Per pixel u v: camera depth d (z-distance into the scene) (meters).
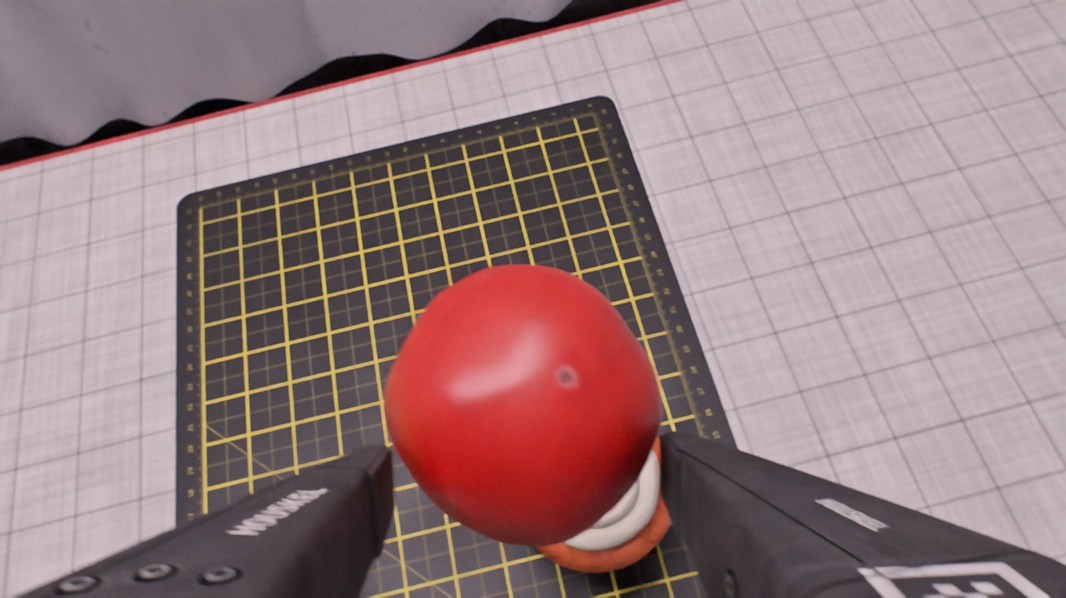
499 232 0.458
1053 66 0.478
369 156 0.495
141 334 0.453
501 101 0.509
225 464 0.408
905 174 0.453
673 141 0.480
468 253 0.454
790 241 0.440
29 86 0.481
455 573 0.371
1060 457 0.371
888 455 0.380
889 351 0.404
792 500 0.118
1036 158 0.449
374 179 0.486
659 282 0.433
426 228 0.465
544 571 0.368
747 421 0.394
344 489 0.136
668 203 0.460
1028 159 0.450
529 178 0.474
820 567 0.093
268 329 0.443
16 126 0.526
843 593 0.087
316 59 0.532
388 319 0.439
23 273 0.482
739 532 0.112
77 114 0.515
